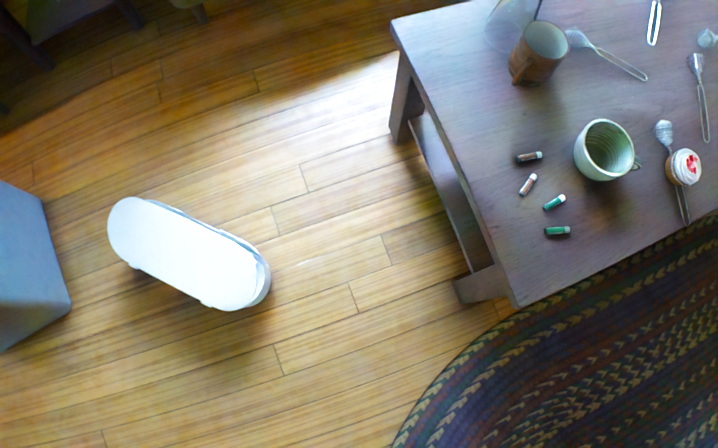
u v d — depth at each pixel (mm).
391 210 1109
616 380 1013
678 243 1107
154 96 1169
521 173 685
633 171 694
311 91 1182
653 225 673
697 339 1041
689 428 979
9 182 1095
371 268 1074
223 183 1114
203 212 1093
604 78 737
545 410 994
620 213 675
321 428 980
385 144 1151
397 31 741
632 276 1081
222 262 886
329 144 1146
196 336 1020
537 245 658
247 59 1203
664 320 1052
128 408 968
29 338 993
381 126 1163
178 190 1106
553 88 726
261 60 1203
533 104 716
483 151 692
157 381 989
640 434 979
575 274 649
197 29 1227
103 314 1021
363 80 1194
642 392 1006
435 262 1082
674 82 746
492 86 721
